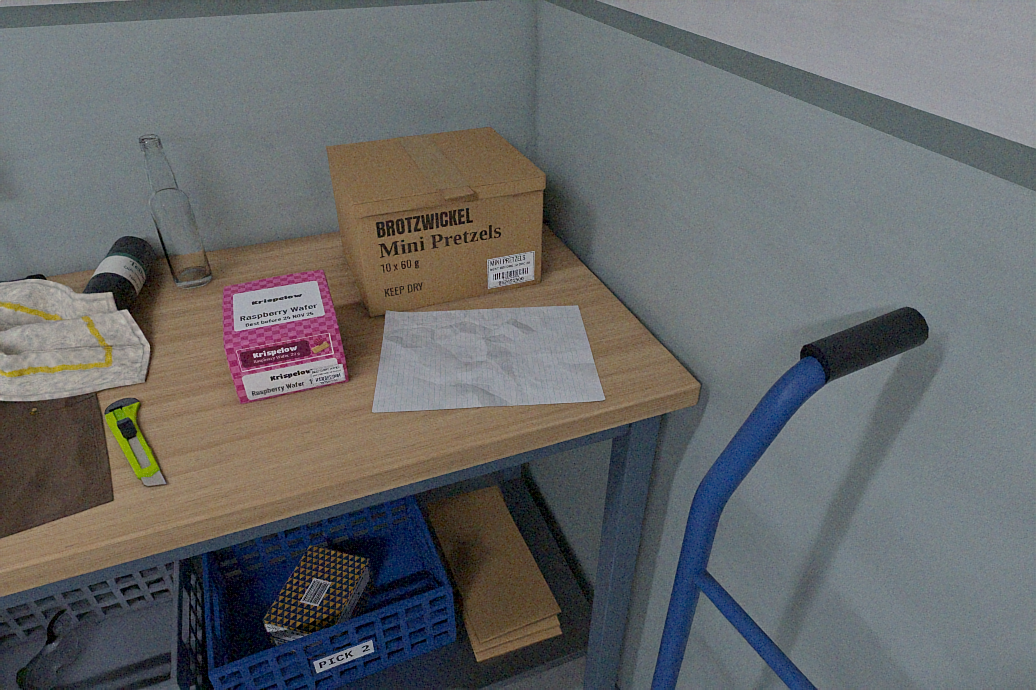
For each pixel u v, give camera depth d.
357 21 1.009
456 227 0.924
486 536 1.443
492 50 1.107
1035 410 0.472
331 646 1.123
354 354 0.879
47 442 0.739
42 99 0.919
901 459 0.592
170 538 0.657
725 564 0.910
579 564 1.497
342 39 1.015
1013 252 0.463
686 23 0.745
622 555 1.040
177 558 0.720
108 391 0.815
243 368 0.770
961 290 0.505
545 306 0.977
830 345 0.481
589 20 0.945
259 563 1.409
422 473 0.737
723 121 0.721
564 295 1.003
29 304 0.894
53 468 0.708
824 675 0.758
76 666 1.214
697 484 0.935
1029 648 0.515
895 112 0.526
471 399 0.804
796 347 0.688
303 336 0.774
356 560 1.293
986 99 0.459
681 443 0.953
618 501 0.968
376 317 0.951
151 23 0.917
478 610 1.299
